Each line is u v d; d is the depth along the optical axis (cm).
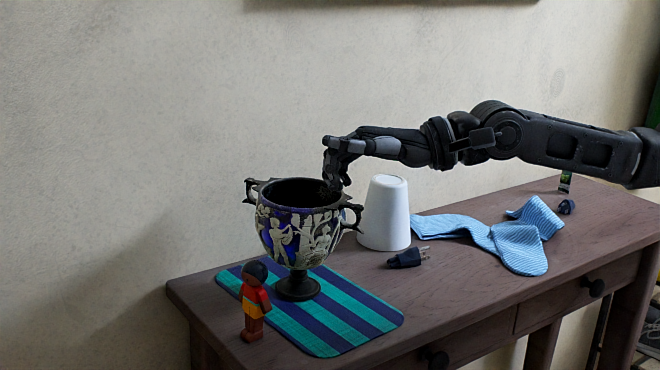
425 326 78.3
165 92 77.1
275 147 89.3
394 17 94.5
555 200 119.7
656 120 140.9
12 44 65.3
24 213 71.6
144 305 84.9
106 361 84.2
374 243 96.5
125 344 85.1
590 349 168.4
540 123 74.4
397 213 95.5
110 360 84.5
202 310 78.9
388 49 95.8
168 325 88.2
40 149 70.5
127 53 72.8
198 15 76.4
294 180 84.1
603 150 77.0
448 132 73.7
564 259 97.1
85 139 73.1
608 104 137.9
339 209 77.3
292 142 90.8
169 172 80.9
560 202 118.9
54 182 72.6
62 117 70.8
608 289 113.5
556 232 106.2
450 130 74.2
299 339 74.1
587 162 77.6
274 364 69.8
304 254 77.0
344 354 72.2
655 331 160.9
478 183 119.3
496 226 105.4
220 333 74.6
